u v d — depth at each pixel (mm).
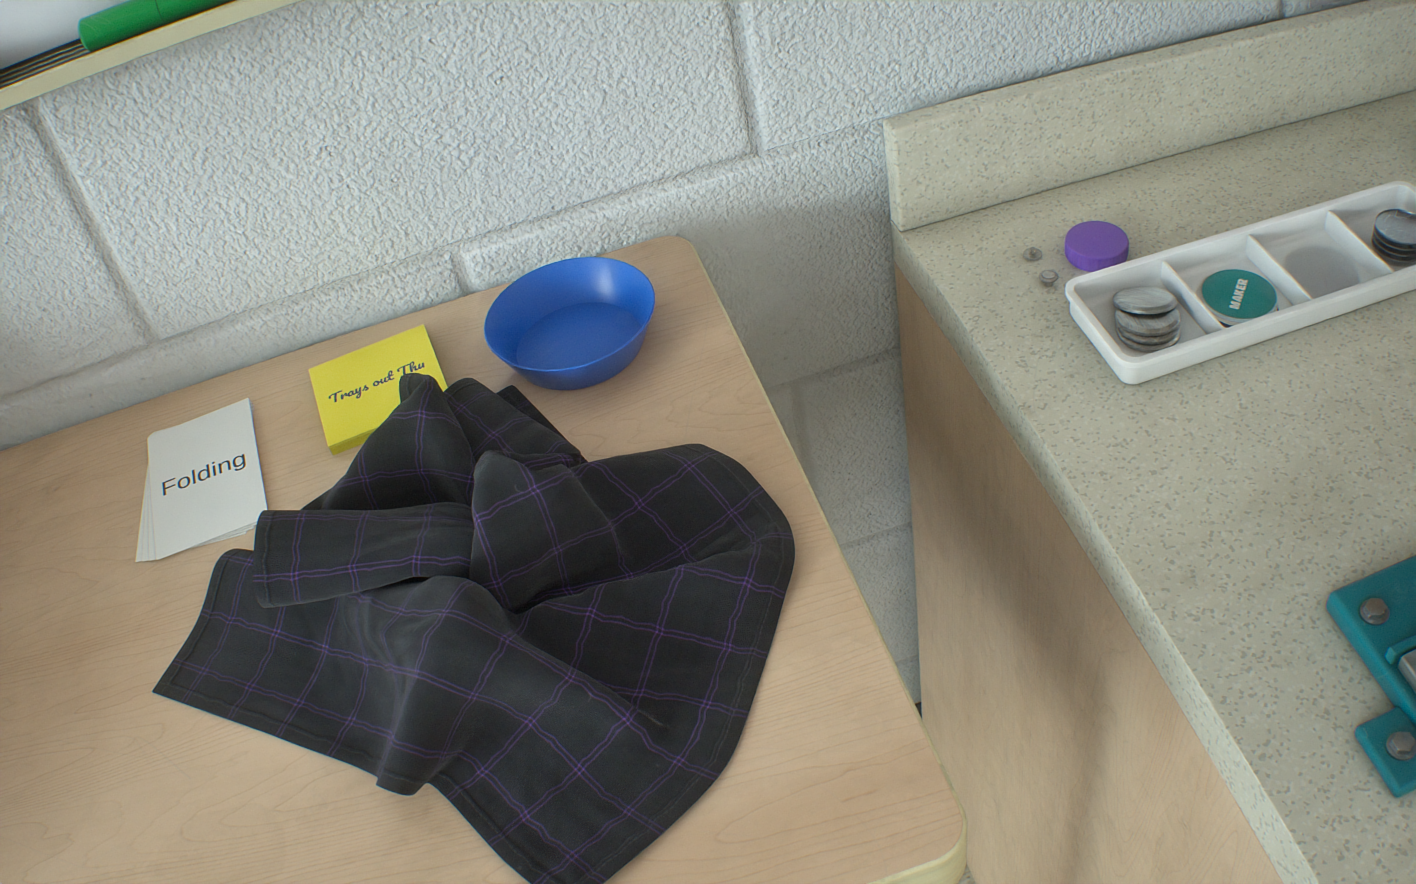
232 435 767
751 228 859
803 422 997
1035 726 879
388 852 554
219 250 763
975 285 797
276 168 738
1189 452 674
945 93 824
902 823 525
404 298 824
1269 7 838
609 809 551
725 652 599
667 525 652
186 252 757
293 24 682
